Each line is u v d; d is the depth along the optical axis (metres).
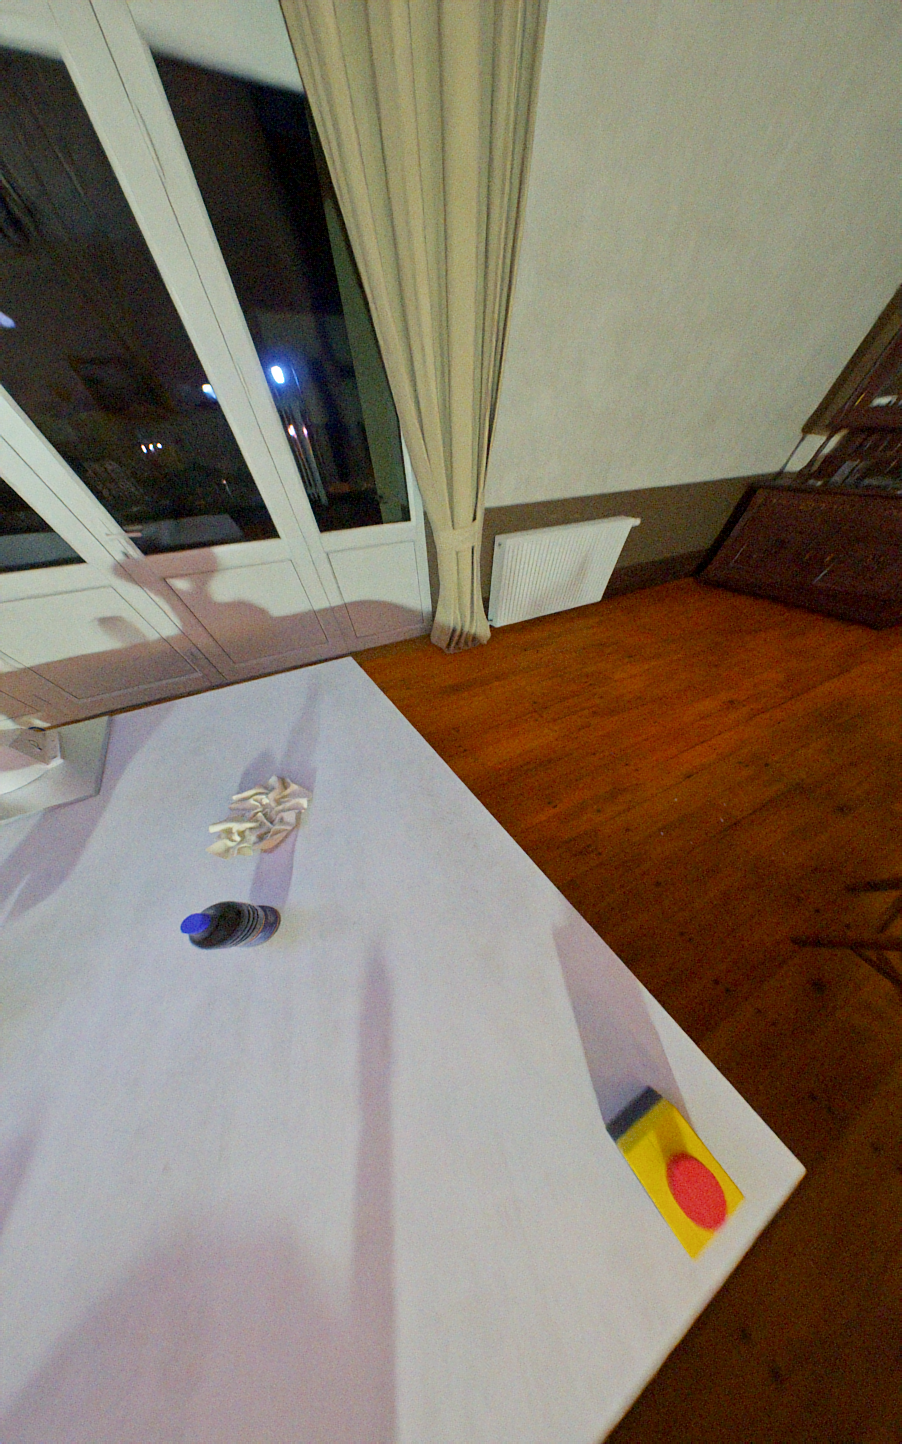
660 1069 0.362
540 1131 0.332
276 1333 0.261
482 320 1.158
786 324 1.743
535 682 1.991
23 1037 0.396
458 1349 0.255
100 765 0.716
